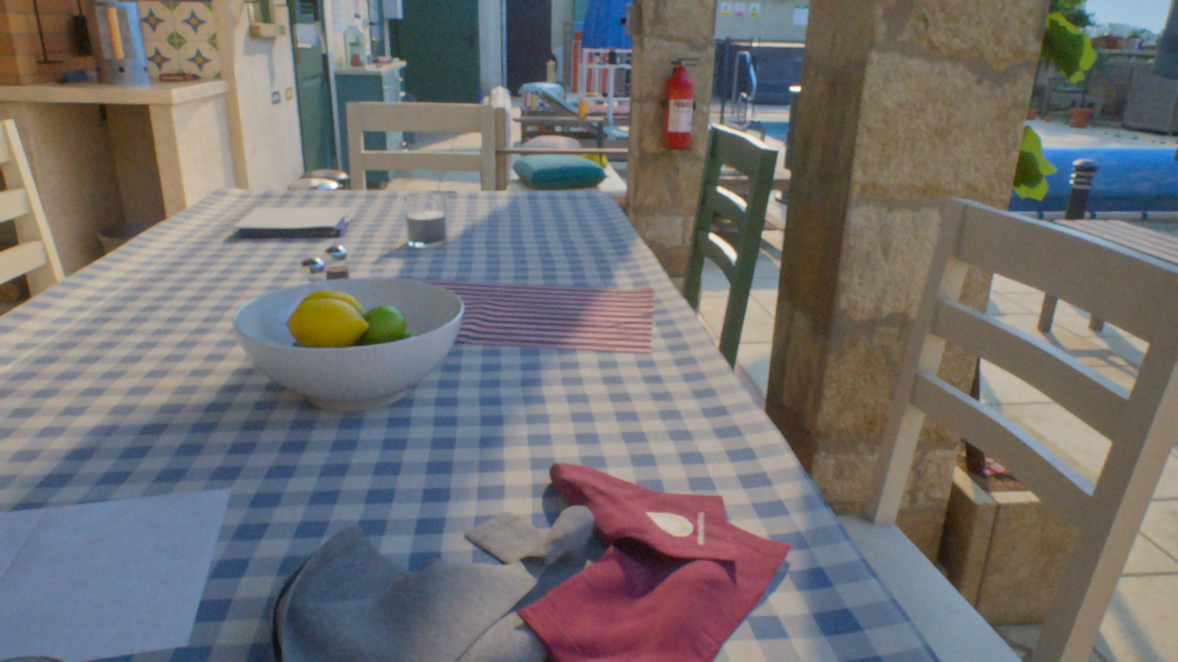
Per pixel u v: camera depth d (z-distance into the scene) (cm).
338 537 63.2
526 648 54.4
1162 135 1104.8
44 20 302.8
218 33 343.5
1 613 58.9
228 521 70.3
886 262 146.4
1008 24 134.1
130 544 66.9
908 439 121.0
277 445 83.1
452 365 103.9
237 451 81.8
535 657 54.4
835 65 145.8
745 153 174.3
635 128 355.5
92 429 85.5
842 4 142.5
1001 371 305.6
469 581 58.5
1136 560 196.0
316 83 511.2
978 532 163.3
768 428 87.3
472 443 84.5
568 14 1655.0
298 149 458.9
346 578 62.7
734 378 99.7
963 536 165.9
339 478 77.4
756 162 160.2
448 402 93.6
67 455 80.3
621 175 702.6
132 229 341.2
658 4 329.7
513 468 79.9
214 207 187.1
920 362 116.7
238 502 73.1
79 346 106.9
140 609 59.6
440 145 853.2
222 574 63.6
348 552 64.1
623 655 55.9
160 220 367.2
